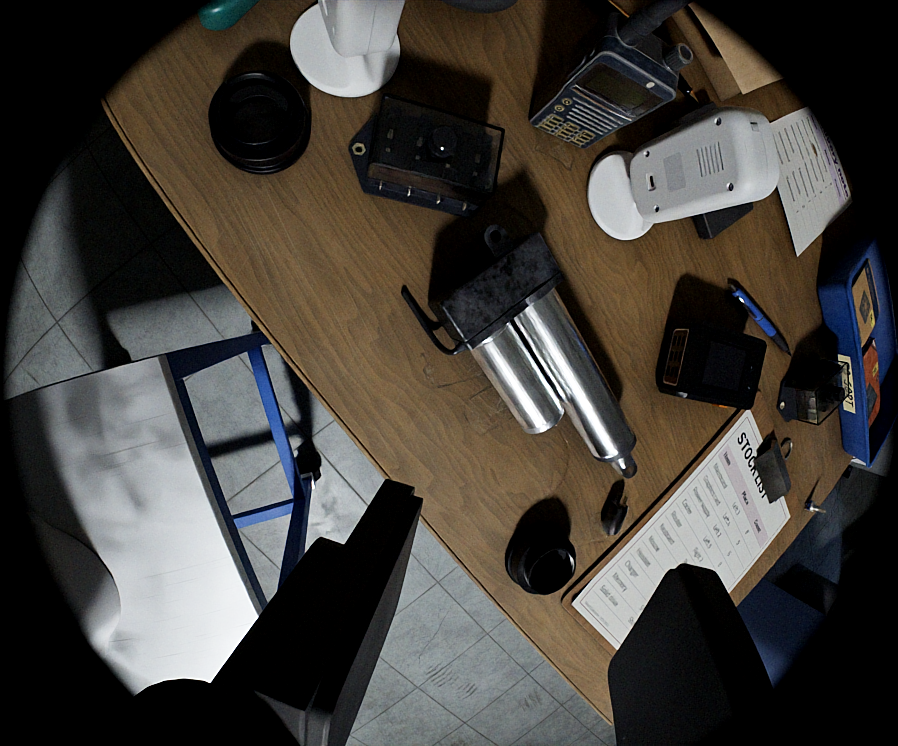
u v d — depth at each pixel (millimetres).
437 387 298
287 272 256
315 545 58
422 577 1152
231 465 951
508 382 275
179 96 218
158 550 336
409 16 250
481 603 1228
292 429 982
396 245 274
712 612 51
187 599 350
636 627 66
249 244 247
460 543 325
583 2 283
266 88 220
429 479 308
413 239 276
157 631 345
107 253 798
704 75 327
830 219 411
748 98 347
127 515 324
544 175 297
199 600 354
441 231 281
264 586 1019
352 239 265
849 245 423
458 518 321
